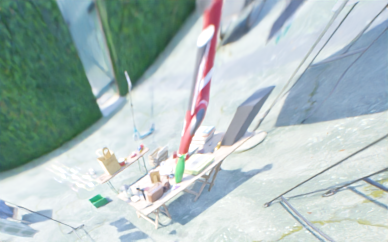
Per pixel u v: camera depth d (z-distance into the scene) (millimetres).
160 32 4693
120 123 4216
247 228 1652
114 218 2384
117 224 2281
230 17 3744
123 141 3768
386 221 1453
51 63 3796
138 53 4561
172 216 2058
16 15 3462
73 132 4437
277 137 2288
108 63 4441
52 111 4035
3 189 3811
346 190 1653
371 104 2111
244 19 4005
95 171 3438
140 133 3697
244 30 3851
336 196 1640
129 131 3899
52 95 3952
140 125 3860
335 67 2572
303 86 2608
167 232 1919
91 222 2484
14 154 4127
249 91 3002
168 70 4456
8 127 3859
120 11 4133
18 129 3937
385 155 1760
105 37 4262
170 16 4700
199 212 1963
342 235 1444
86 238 2286
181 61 4379
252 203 1819
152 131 3518
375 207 1523
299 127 2257
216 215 1860
